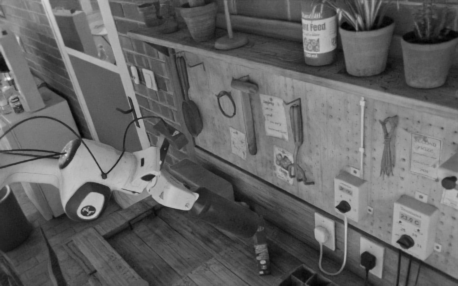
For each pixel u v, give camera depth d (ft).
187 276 4.560
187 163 5.570
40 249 10.132
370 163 3.423
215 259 4.676
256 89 4.054
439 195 3.047
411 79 2.494
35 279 9.308
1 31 8.892
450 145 2.802
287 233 4.809
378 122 3.176
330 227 4.107
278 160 4.390
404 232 3.290
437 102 2.331
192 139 5.656
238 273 4.449
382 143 3.236
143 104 6.812
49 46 9.485
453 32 2.424
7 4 10.672
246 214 3.740
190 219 5.482
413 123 2.945
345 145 3.550
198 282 4.444
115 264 4.892
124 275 4.720
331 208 4.073
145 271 4.857
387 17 2.724
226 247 4.944
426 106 2.364
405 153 3.112
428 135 2.893
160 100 6.255
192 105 5.095
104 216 10.765
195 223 5.399
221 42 3.739
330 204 4.057
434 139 2.871
